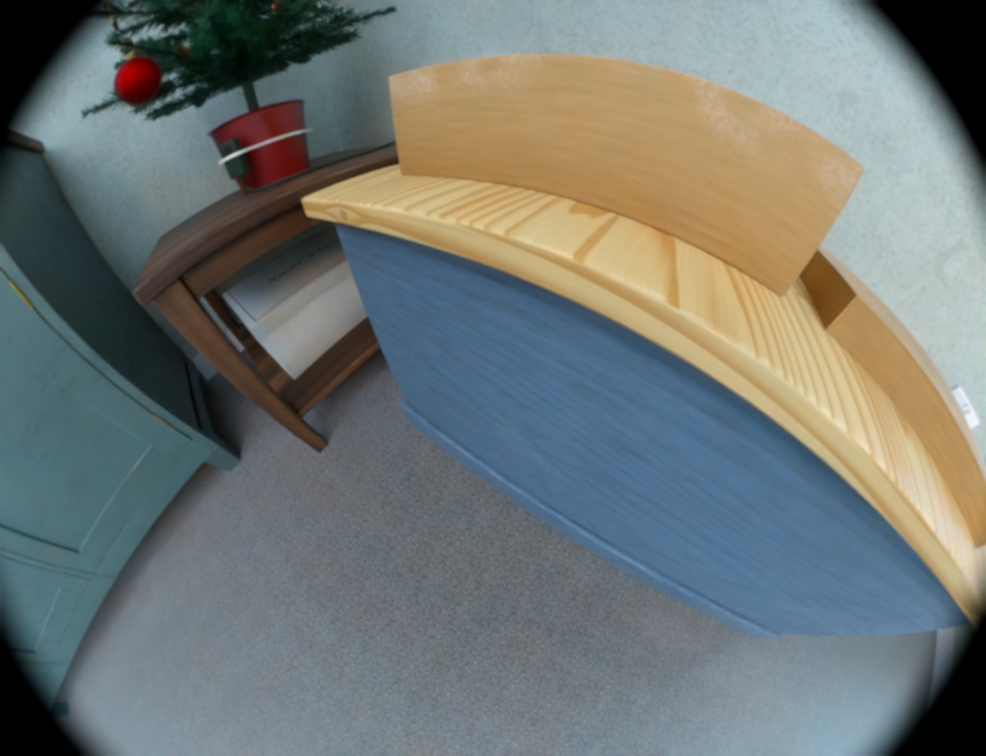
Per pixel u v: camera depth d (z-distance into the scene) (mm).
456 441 441
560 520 368
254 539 374
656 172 96
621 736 191
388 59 314
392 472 482
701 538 184
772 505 108
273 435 512
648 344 113
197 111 212
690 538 196
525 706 246
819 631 118
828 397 53
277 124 227
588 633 317
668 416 132
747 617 230
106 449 175
